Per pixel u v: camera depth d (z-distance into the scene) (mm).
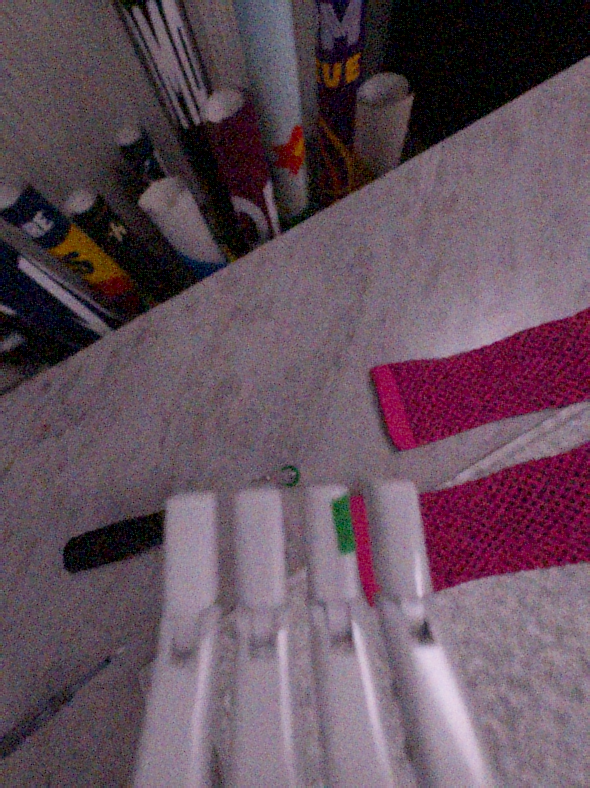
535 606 209
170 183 465
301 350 308
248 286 346
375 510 77
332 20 464
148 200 464
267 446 285
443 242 312
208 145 638
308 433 281
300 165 635
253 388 306
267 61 461
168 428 312
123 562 280
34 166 642
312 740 212
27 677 267
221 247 1070
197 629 71
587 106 326
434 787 53
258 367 312
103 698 250
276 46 447
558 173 309
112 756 236
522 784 185
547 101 339
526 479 228
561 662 198
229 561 262
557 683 196
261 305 335
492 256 297
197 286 362
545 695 195
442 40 661
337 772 54
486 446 248
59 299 483
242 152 423
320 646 67
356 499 249
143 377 338
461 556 222
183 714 60
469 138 345
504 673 202
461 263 301
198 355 332
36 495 321
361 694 61
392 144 531
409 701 61
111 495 303
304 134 874
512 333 271
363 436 270
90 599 276
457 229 313
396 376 272
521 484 232
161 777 55
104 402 339
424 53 711
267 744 57
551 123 329
